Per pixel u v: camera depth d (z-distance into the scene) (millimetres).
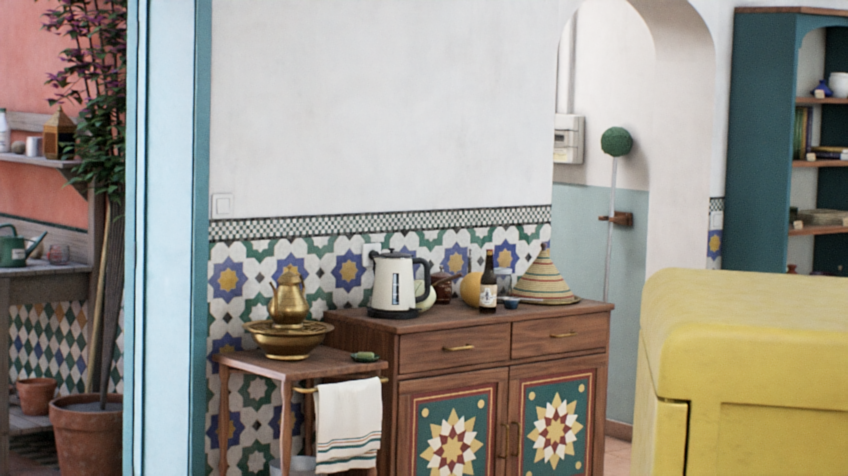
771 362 2647
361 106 5615
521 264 6219
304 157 5473
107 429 6101
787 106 6731
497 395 5636
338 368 5106
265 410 5469
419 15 5749
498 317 5585
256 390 5435
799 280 3316
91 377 6540
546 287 5923
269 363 5144
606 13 7429
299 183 5470
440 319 5470
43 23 6601
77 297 6633
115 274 6278
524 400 5735
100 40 6381
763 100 6825
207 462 5332
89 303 6649
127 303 5510
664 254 7160
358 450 5089
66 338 6932
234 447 5399
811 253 7471
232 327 5343
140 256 5430
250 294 5378
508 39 6053
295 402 5552
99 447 6123
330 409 5006
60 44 6863
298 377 5002
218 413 5341
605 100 7460
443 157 5896
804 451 2672
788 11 6705
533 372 5741
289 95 5404
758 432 2677
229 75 5236
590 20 7509
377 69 5646
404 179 5781
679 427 2675
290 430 5022
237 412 5392
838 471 2670
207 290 5248
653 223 7202
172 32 5228
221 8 5189
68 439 6133
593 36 7499
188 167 5191
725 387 2660
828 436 2666
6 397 6408
